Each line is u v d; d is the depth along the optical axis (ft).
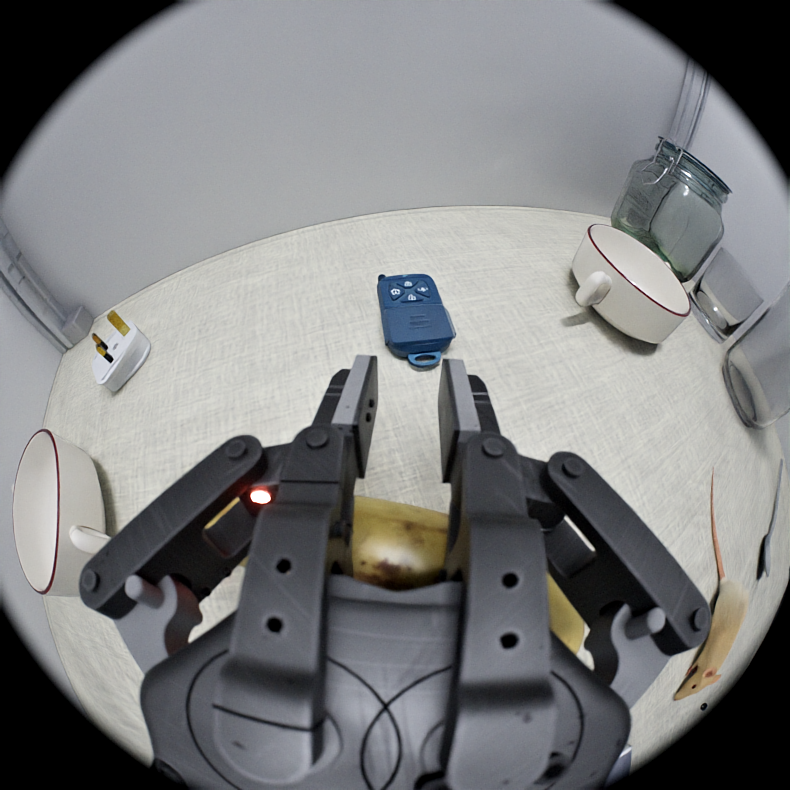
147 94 0.185
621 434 0.430
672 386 0.483
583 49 0.231
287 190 0.609
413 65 0.362
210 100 0.298
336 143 0.532
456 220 0.752
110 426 0.423
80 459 0.294
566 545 0.183
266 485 0.183
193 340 0.529
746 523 0.277
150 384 0.475
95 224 0.377
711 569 0.258
